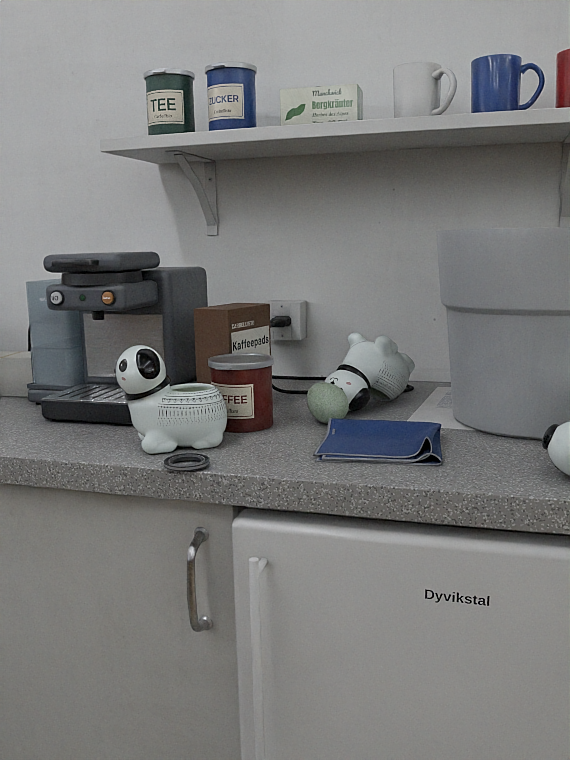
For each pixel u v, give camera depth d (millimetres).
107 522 957
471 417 1006
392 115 1299
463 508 770
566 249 868
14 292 1609
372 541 811
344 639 846
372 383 1145
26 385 1300
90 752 1050
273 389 1328
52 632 1024
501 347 936
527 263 885
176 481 867
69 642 1018
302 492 821
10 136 1534
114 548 962
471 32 1233
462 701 817
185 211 1452
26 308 1608
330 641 852
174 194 1452
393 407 1164
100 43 1433
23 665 1053
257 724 854
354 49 1295
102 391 1154
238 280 1448
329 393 1041
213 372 1030
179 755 1002
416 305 1355
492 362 950
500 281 905
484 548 776
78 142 1491
